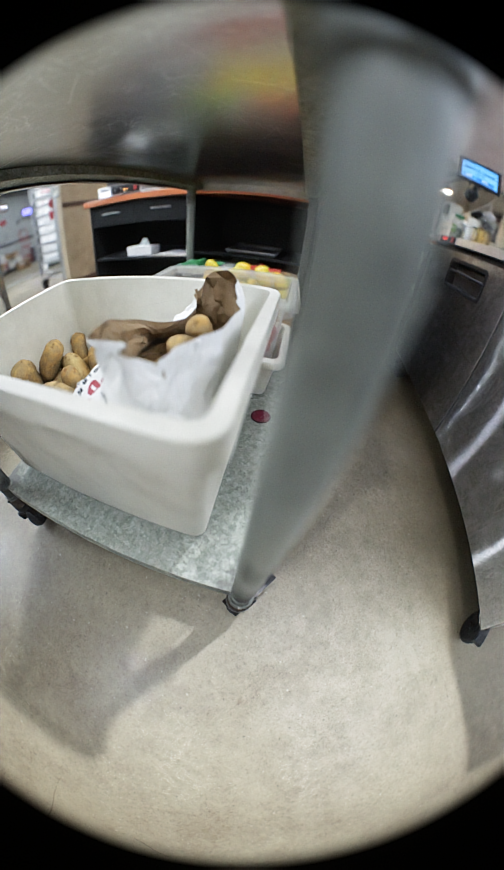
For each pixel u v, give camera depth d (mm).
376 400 81
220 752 290
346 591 613
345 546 713
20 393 209
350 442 93
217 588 411
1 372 417
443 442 815
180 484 294
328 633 529
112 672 397
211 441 195
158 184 776
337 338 64
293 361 81
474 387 660
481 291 598
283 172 597
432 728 267
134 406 272
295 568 660
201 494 323
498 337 532
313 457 96
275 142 324
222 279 452
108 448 223
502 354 517
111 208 1182
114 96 113
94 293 562
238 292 414
